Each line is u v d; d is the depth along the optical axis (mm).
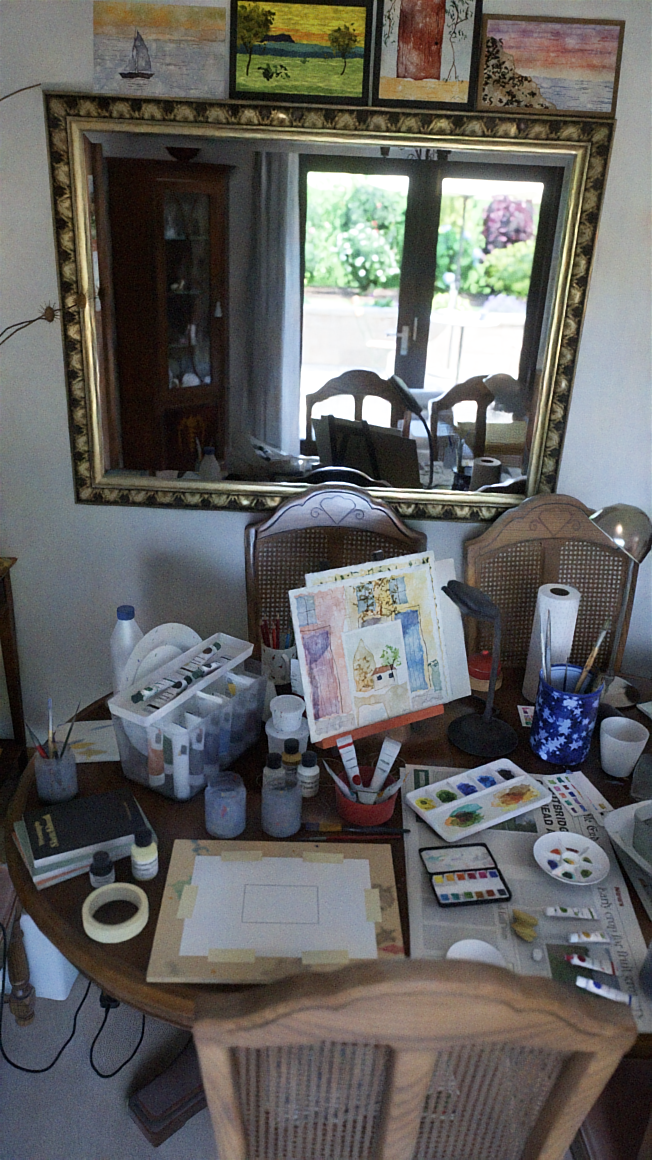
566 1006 885
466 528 2434
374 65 1934
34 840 1441
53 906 1361
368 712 1773
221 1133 1064
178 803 1602
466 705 1962
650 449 2332
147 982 1238
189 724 1613
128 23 1936
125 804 1535
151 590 2528
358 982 850
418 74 1946
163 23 1936
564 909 1382
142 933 1319
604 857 1491
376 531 2284
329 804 1620
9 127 2037
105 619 2569
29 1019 1969
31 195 2096
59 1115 1794
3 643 2513
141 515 2432
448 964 856
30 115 2026
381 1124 1051
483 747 1786
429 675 1850
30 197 2098
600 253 2131
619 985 1268
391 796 1575
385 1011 865
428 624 1849
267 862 1458
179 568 2497
